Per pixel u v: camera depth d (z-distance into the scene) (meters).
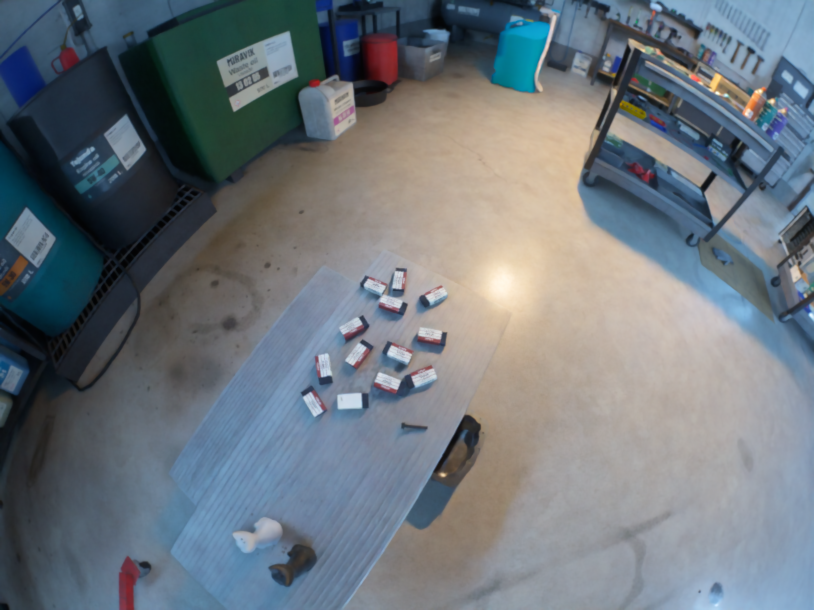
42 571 0.407
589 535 0.715
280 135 1.606
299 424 0.495
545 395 0.960
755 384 0.906
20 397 0.695
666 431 0.861
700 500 0.702
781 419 0.786
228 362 1.010
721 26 1.210
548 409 0.936
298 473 0.454
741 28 1.030
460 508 0.792
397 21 2.097
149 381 0.955
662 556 0.626
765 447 0.739
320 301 0.876
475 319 0.597
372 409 0.512
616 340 1.055
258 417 0.498
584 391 0.961
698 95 0.721
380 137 1.708
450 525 0.767
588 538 0.711
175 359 1.007
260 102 1.340
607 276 1.209
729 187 1.835
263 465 0.456
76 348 0.883
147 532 0.669
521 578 0.668
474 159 1.597
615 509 0.748
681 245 1.343
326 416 0.504
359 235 1.297
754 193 1.910
